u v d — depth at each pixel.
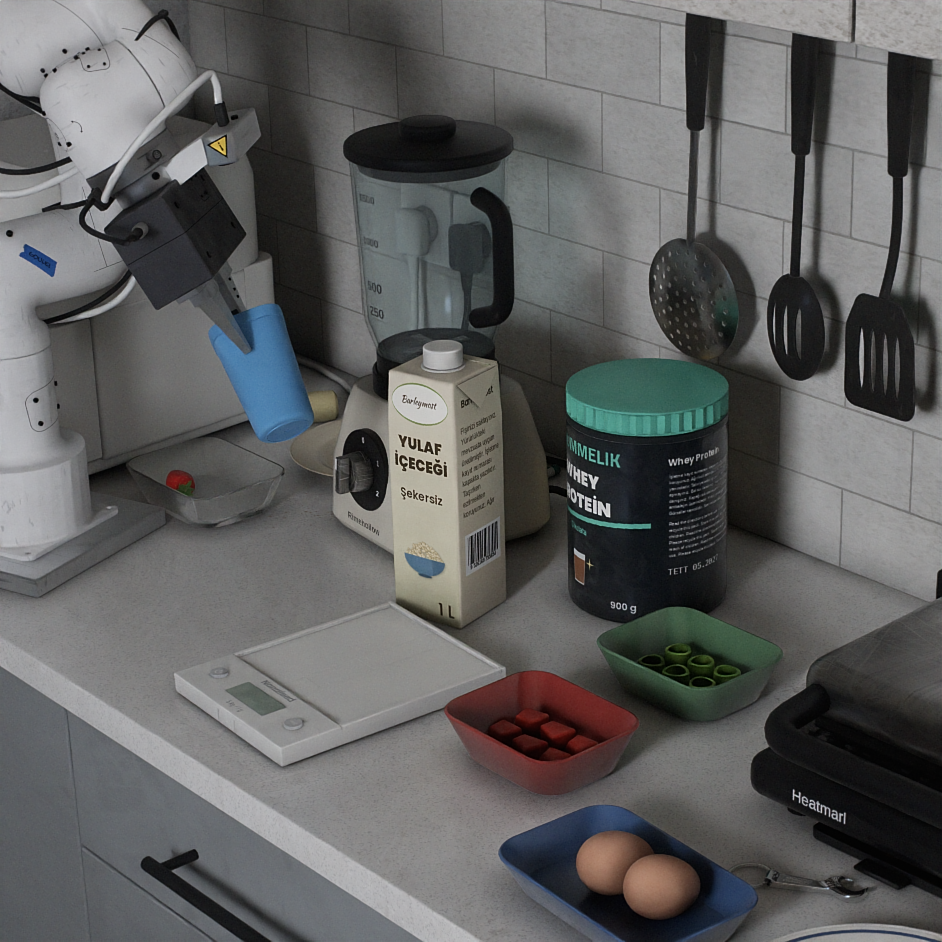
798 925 1.559
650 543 1.952
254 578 2.093
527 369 2.342
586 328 2.257
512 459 2.114
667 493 1.937
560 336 2.290
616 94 2.138
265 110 2.572
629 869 1.548
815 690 1.641
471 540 1.968
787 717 1.614
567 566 2.098
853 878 1.610
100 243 2.103
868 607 2.003
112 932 2.024
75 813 2.019
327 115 2.487
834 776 1.564
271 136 2.577
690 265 2.055
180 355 2.339
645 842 1.585
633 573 1.965
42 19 1.893
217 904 1.789
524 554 2.125
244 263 2.367
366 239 2.049
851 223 1.961
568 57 2.175
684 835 1.669
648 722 1.825
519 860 1.612
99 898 2.026
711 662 1.866
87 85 1.844
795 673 1.894
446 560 1.967
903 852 1.592
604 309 2.229
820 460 2.062
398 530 1.988
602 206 2.193
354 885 1.657
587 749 1.706
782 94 1.982
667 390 1.958
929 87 1.860
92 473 2.307
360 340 2.549
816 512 2.083
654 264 2.098
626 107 2.133
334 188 2.512
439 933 1.588
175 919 1.925
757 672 1.817
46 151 2.274
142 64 1.858
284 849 1.720
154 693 1.894
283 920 1.786
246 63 2.577
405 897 1.609
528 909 1.586
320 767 1.774
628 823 1.640
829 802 1.634
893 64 1.830
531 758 1.696
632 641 1.897
